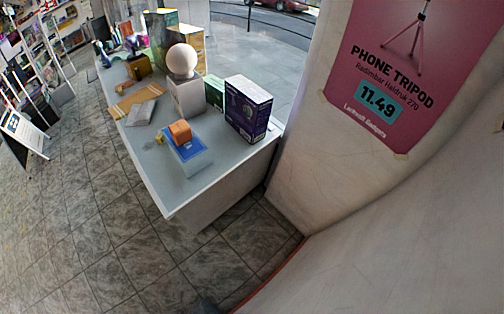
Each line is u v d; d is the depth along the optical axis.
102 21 2.654
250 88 0.604
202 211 0.766
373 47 0.265
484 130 0.081
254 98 0.568
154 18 0.771
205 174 0.647
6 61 1.877
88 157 1.330
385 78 0.283
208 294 0.817
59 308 0.550
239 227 1.059
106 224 1.006
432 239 0.130
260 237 1.022
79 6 2.979
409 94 0.250
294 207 0.938
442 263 0.085
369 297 0.174
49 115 1.508
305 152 0.651
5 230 0.720
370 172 0.448
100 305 0.674
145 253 0.928
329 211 0.707
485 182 0.064
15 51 2.004
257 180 1.067
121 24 1.348
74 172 1.229
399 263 0.171
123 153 1.366
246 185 0.971
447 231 0.107
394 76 0.261
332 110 0.460
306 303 0.327
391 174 0.385
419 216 0.198
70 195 1.098
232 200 0.980
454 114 0.165
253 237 1.022
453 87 0.143
